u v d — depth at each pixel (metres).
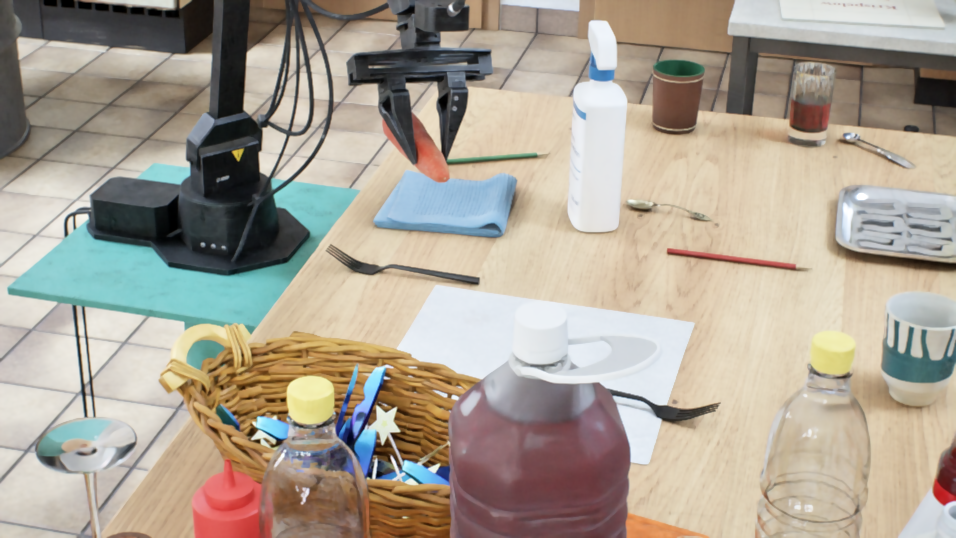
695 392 1.609
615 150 1.896
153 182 2.177
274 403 1.473
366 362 1.464
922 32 2.306
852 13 2.365
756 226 1.973
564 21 4.943
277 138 4.148
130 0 4.621
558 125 2.267
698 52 4.854
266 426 1.393
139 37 4.734
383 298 1.777
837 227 1.933
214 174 2.067
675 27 4.842
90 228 2.144
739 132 2.258
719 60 4.790
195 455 1.485
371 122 4.267
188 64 4.650
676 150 2.192
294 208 2.239
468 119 2.280
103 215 2.130
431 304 1.765
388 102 1.641
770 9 2.391
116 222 2.130
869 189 2.046
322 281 1.812
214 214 2.058
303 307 1.754
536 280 1.826
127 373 3.052
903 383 1.577
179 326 3.224
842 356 1.110
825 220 1.994
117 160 3.992
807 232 1.960
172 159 4.006
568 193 1.978
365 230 1.937
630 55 4.814
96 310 3.277
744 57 2.365
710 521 1.409
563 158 2.157
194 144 2.035
